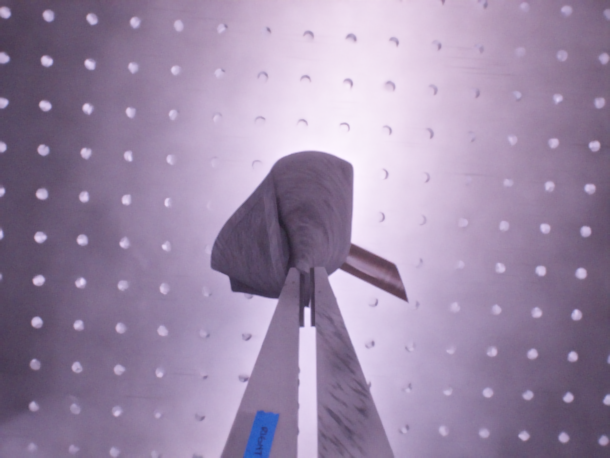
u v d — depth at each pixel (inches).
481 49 22.90
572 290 23.46
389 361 23.51
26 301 23.00
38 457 23.48
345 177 21.83
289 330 7.11
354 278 23.23
